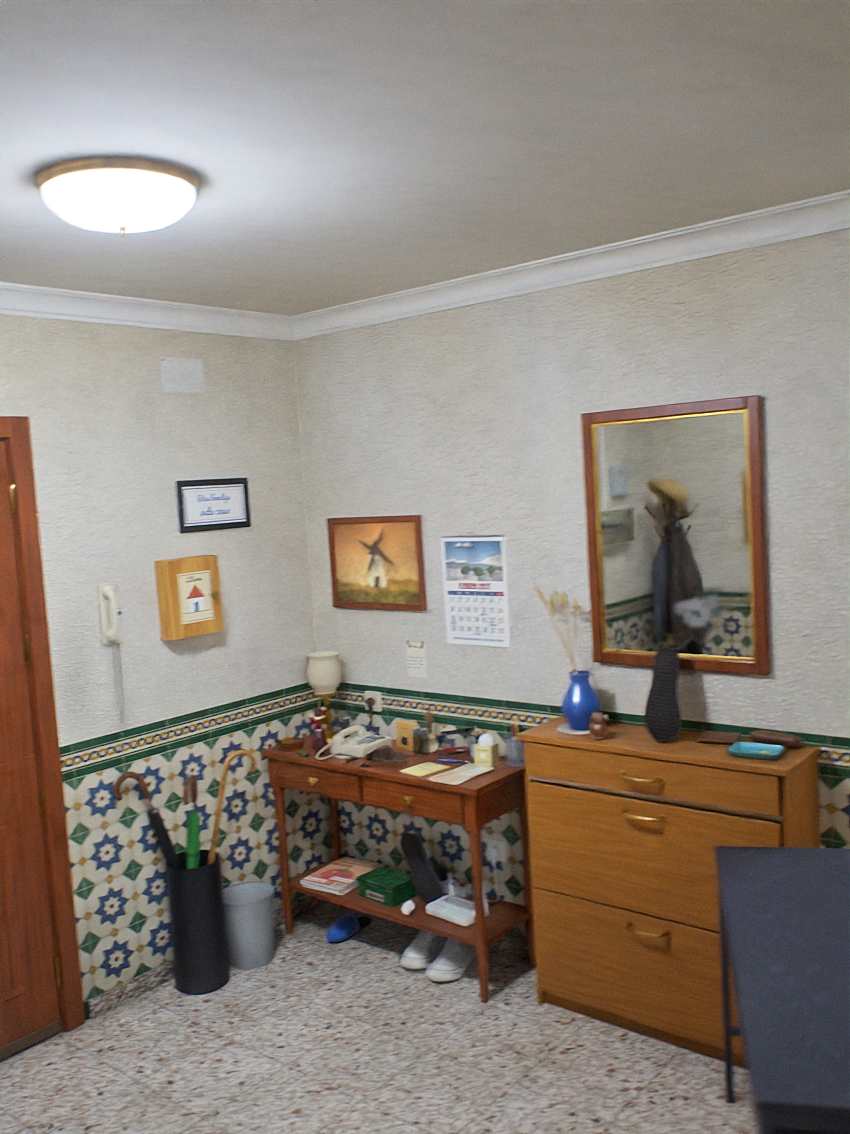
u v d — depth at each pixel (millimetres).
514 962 3838
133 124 1970
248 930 3892
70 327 3542
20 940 3416
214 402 4025
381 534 4126
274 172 2319
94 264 3099
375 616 4206
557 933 3422
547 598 3651
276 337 4263
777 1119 1716
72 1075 3263
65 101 1837
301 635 4392
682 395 3241
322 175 2363
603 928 3302
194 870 3701
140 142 2071
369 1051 3294
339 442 4236
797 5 1635
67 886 3526
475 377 3755
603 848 3270
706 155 2394
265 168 2286
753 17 1668
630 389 3356
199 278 3390
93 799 3621
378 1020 3482
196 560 3866
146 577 3786
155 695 3819
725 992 2886
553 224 2960
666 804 3121
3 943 3370
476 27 1641
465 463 3825
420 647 4063
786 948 2246
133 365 3738
